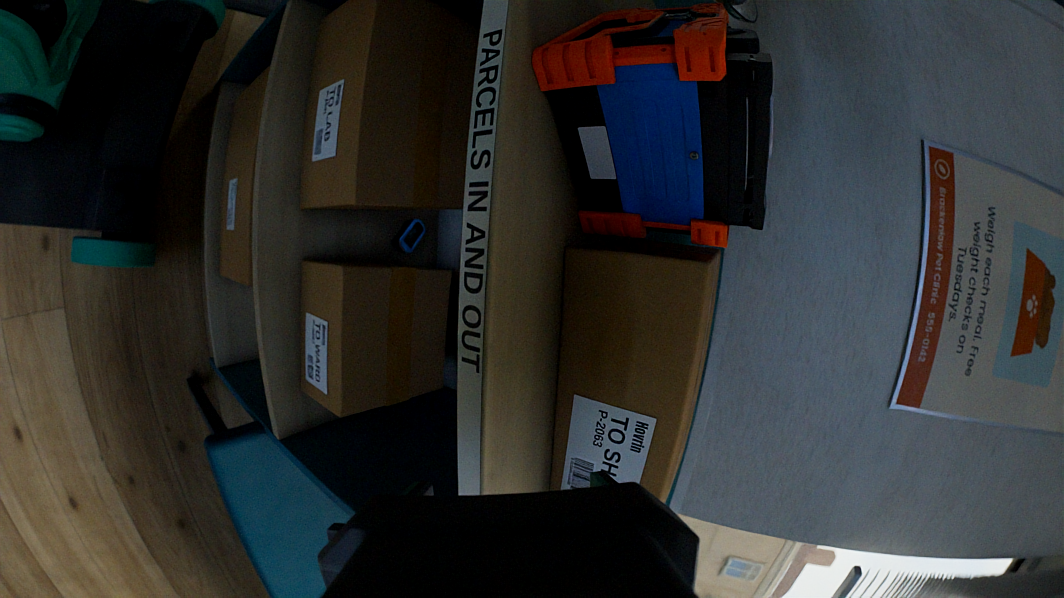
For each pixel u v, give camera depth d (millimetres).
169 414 613
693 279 217
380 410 606
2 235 190
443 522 93
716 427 496
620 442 265
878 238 340
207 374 707
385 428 549
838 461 396
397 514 97
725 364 480
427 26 383
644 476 262
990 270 232
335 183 387
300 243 457
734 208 216
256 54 461
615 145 214
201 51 502
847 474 387
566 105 205
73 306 382
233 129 554
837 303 385
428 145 442
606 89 185
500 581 67
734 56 150
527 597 60
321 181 404
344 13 344
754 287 445
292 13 335
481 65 176
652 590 59
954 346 280
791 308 421
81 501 357
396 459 472
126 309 505
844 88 322
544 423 283
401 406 630
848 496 385
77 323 394
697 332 223
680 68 153
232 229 554
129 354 518
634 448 260
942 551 270
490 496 112
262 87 459
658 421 247
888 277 339
